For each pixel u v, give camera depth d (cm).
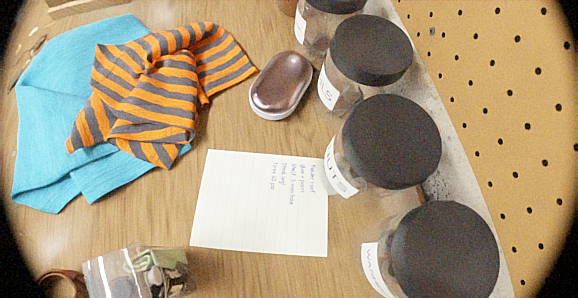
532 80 14.1
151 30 37.1
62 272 21.4
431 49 23.2
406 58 23.0
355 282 24.9
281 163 29.7
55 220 24.9
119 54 32.3
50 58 29.1
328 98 27.9
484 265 15.9
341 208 28.0
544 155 13.8
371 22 24.8
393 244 17.3
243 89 33.7
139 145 27.1
